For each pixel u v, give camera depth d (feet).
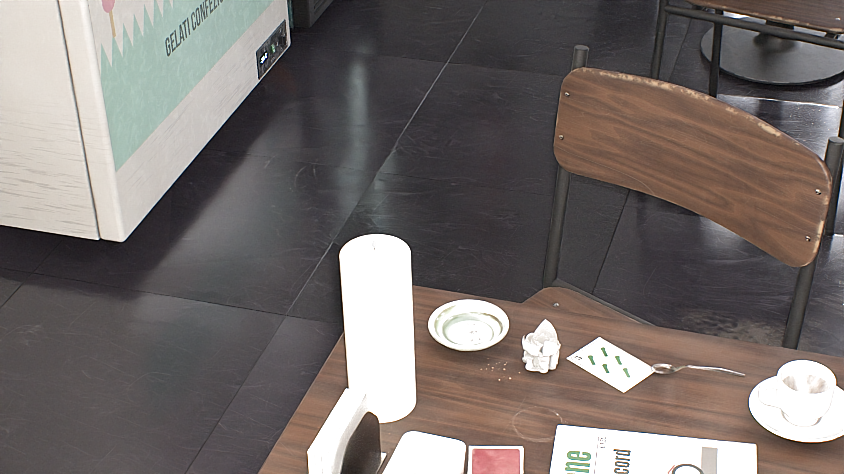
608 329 5.852
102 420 9.270
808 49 13.027
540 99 12.618
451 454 5.112
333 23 13.998
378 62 13.290
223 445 9.039
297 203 11.340
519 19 13.949
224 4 11.573
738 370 5.614
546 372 5.638
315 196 11.418
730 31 13.419
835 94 12.536
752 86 12.699
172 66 10.842
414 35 13.731
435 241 10.845
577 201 11.244
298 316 10.125
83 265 10.718
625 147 7.284
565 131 7.465
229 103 11.947
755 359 5.666
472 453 5.213
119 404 9.395
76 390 9.525
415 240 10.864
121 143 10.244
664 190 7.231
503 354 5.738
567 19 13.918
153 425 9.215
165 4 10.589
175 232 11.049
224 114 11.882
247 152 12.013
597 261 10.567
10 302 10.360
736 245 10.685
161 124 10.808
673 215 11.041
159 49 10.599
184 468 8.878
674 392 5.517
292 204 11.330
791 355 5.680
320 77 13.079
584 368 5.648
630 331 5.836
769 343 9.716
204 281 10.505
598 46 13.427
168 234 11.029
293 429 5.406
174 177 11.150
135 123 10.404
